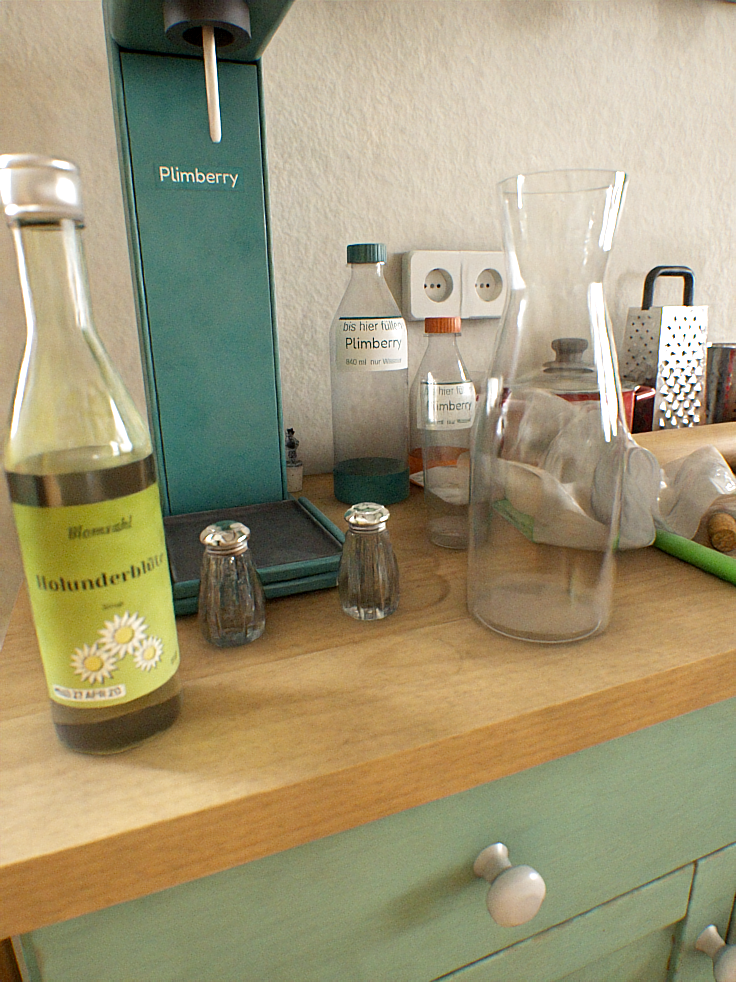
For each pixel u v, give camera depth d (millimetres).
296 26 639
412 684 338
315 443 764
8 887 233
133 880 252
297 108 660
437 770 299
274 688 338
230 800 260
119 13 398
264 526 533
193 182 491
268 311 539
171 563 442
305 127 668
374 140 699
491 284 797
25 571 267
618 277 870
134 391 672
